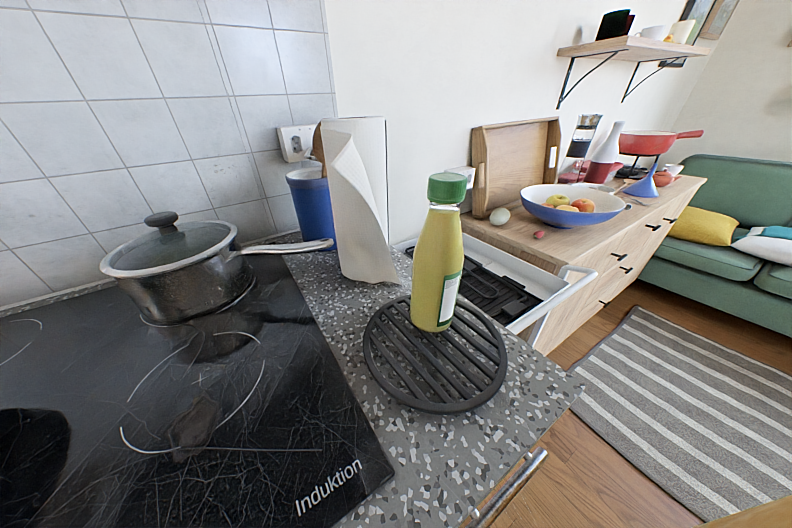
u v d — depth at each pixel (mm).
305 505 194
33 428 253
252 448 229
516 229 830
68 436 245
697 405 1059
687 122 1765
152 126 422
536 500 839
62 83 356
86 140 391
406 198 802
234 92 458
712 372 1178
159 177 457
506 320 588
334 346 329
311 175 554
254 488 204
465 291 684
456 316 344
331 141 316
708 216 1372
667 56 1032
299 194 476
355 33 522
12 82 334
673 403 1070
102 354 328
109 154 411
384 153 356
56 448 236
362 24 521
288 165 563
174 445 234
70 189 406
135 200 454
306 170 546
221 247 367
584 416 1042
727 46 1543
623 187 1127
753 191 1421
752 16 1446
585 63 967
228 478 211
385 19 539
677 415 1030
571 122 1104
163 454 228
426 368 295
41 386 292
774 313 1185
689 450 929
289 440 233
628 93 1223
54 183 394
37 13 321
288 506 194
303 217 505
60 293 456
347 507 192
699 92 1683
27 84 341
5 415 265
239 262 415
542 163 1048
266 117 501
